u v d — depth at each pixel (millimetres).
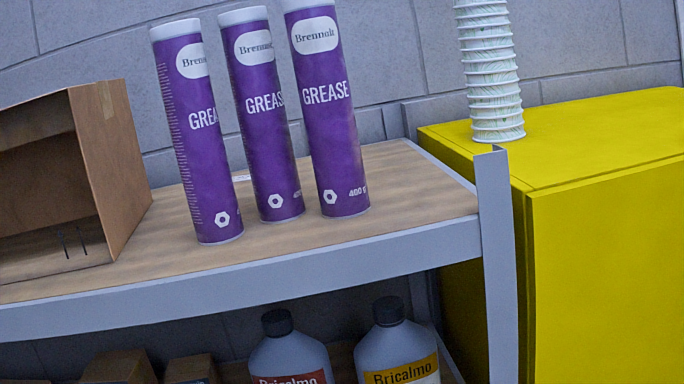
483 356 748
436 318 1025
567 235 501
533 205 487
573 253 507
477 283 721
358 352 638
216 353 992
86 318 469
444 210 520
